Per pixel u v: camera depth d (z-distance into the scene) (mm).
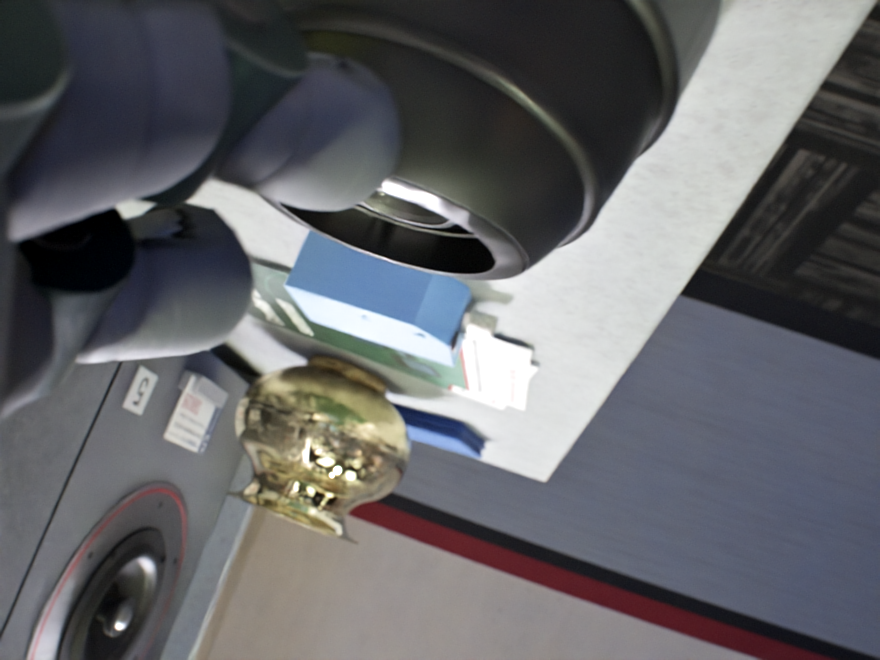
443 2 109
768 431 2040
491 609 1944
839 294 2026
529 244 132
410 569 1987
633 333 340
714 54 163
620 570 1954
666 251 257
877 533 1936
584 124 120
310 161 61
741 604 1907
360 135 64
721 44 160
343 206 70
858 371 2075
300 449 565
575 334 368
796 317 2131
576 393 467
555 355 411
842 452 2009
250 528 1968
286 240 391
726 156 196
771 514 1972
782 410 2055
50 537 524
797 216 1765
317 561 2006
